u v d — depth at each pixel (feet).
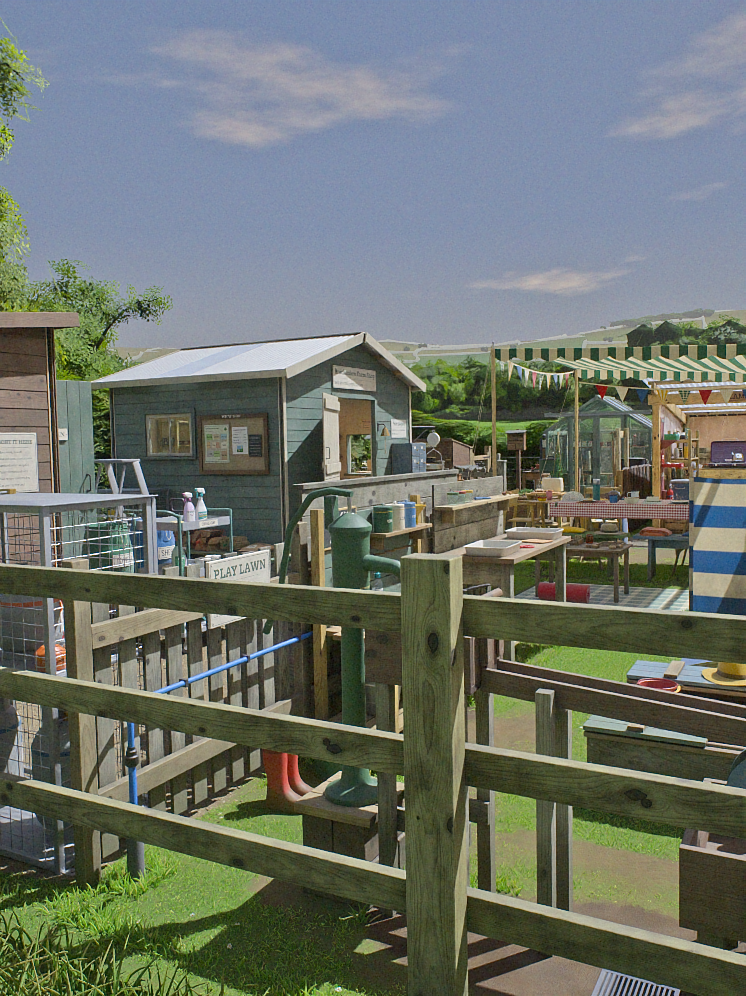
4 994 6.675
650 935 5.734
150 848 9.912
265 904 8.621
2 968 6.717
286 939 8.036
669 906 8.466
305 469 30.725
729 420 46.981
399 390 37.367
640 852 9.577
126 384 32.142
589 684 7.862
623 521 34.398
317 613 6.759
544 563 31.500
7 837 10.053
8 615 10.116
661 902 8.545
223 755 11.200
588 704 7.518
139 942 8.001
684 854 6.657
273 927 8.240
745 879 6.454
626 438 42.201
